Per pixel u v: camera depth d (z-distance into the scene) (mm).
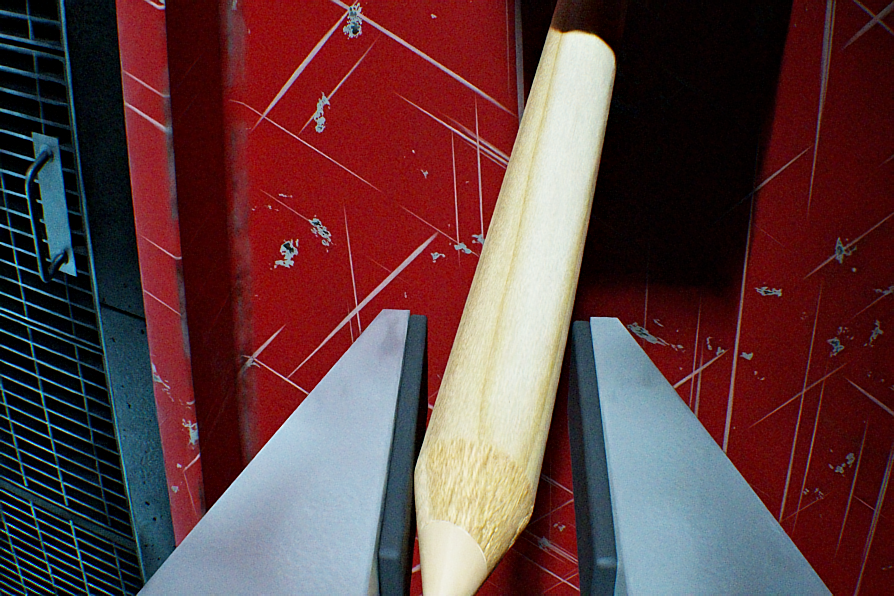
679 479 81
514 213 108
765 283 201
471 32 192
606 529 79
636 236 204
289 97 212
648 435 86
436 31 194
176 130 193
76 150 1257
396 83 203
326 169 219
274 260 237
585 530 84
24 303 1458
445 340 235
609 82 135
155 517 1640
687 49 180
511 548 266
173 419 235
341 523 77
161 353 224
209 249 223
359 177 218
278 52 207
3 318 1530
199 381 232
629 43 183
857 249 189
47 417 1596
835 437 215
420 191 215
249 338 253
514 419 88
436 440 87
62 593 1925
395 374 95
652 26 180
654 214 200
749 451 225
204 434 241
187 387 228
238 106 216
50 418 1610
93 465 1636
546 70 131
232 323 247
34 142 1275
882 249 187
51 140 1263
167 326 219
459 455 85
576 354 99
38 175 1305
